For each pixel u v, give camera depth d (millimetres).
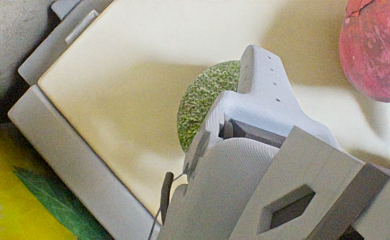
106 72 243
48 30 366
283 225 55
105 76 243
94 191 248
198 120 154
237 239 67
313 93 226
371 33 163
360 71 174
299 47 225
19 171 241
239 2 228
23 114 251
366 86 176
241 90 121
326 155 54
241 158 75
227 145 76
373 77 168
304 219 51
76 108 247
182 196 84
